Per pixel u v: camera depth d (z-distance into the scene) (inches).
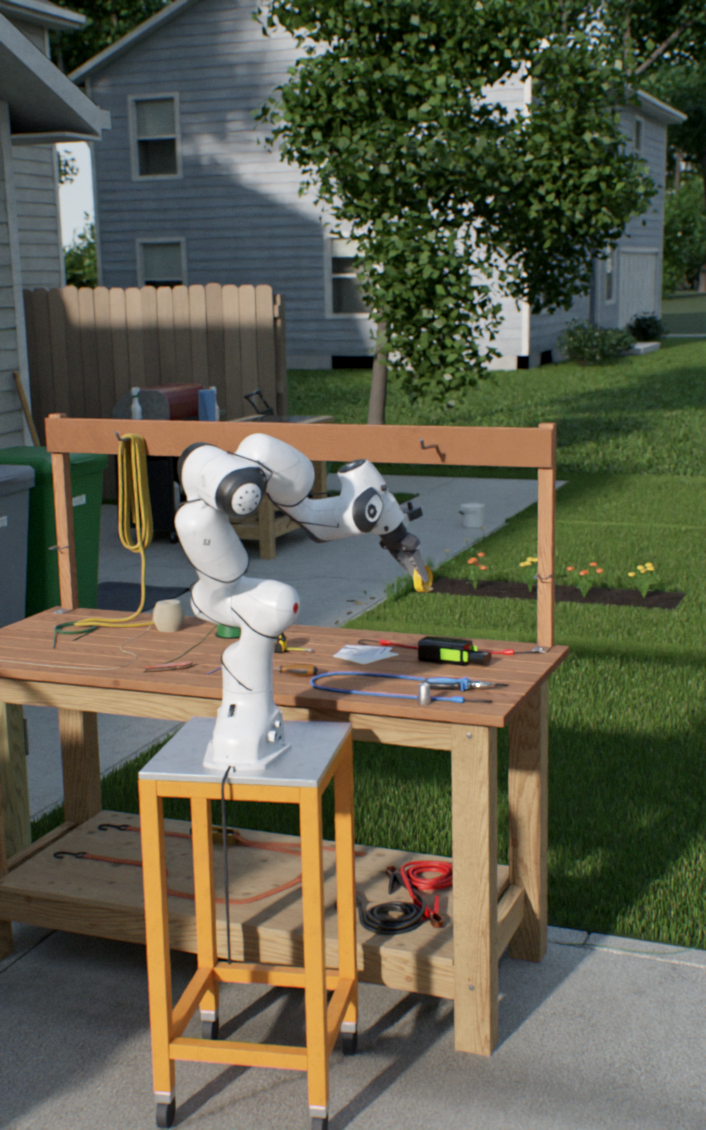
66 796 171.91
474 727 128.89
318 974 118.85
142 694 141.94
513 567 352.90
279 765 119.10
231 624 121.06
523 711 147.64
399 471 528.87
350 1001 134.09
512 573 345.32
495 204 537.86
